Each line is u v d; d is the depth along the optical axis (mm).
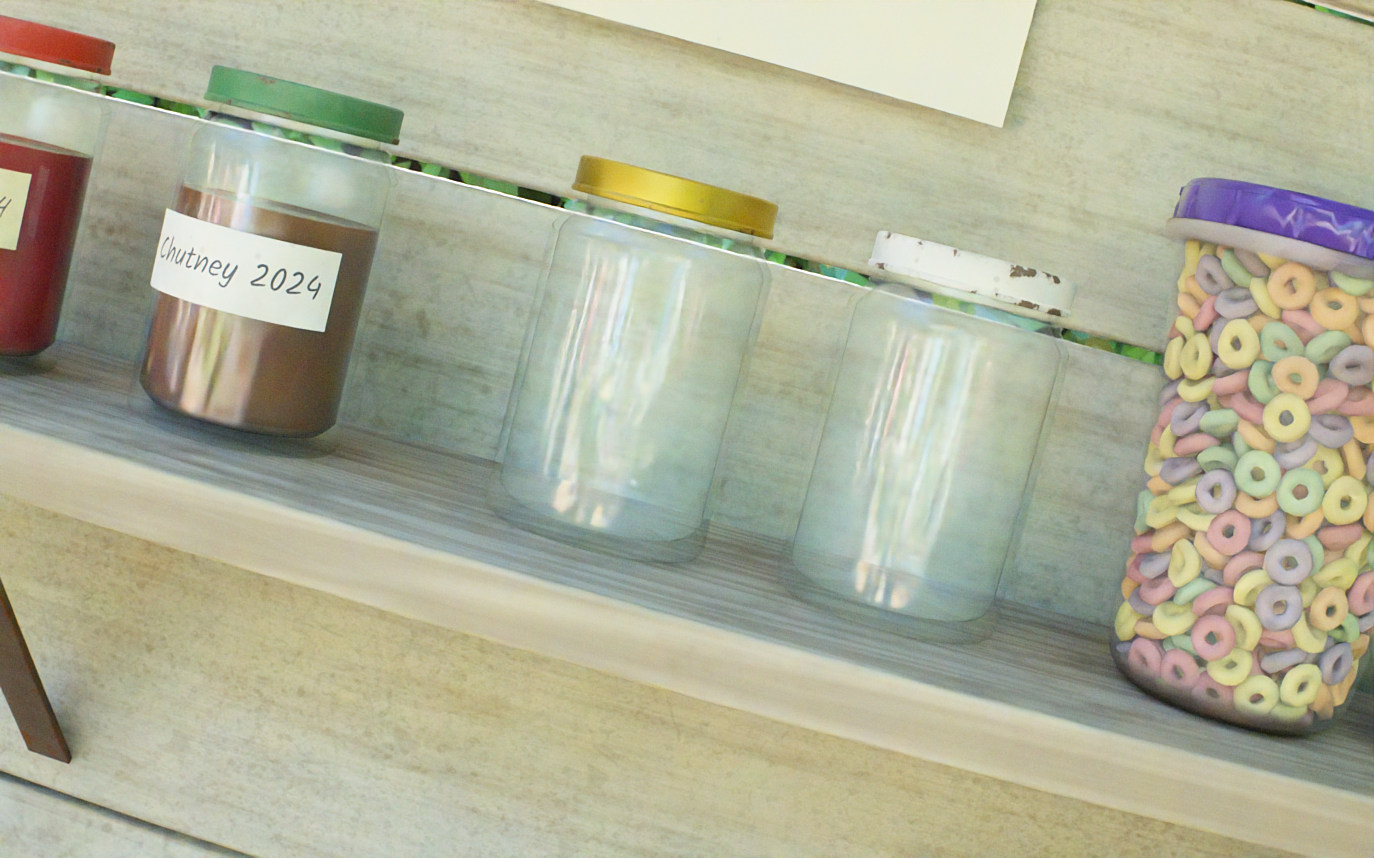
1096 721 500
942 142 659
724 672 500
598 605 503
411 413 691
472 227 682
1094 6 648
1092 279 658
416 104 680
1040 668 555
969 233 661
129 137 694
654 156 672
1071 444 664
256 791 712
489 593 506
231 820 714
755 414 677
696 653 501
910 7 647
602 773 694
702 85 667
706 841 692
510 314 684
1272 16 641
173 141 692
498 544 536
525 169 677
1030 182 657
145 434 560
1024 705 498
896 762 681
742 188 669
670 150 671
